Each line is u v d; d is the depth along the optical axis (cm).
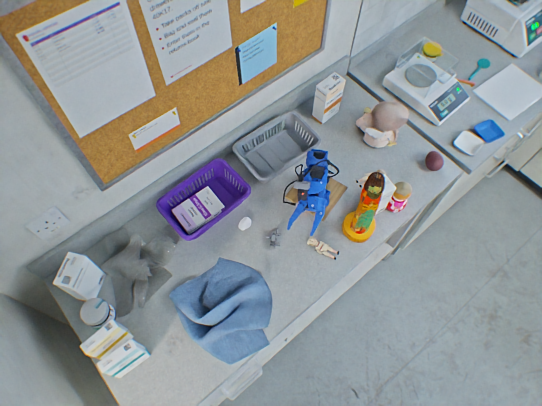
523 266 226.8
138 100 103.4
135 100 102.7
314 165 109.8
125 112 103.4
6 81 79.2
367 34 157.8
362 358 205.3
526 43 163.6
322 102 145.8
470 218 239.7
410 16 171.0
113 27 84.8
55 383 113.3
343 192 141.2
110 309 119.1
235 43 112.3
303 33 129.6
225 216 138.1
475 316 214.6
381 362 204.5
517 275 224.5
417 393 198.3
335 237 134.8
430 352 206.7
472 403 196.4
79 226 124.9
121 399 113.3
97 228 128.1
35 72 80.6
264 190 142.6
